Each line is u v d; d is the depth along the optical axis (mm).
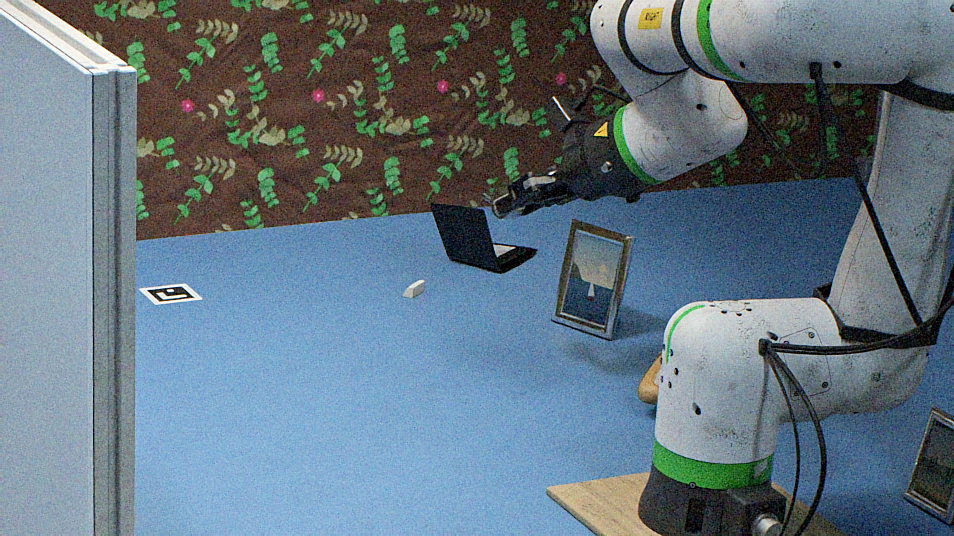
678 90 2551
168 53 3280
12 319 2197
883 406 2417
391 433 2722
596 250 3027
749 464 2395
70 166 1948
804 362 2355
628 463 2649
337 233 3432
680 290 3221
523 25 3462
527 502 2545
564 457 2663
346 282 3224
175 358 2942
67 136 1944
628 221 3519
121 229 1942
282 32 3328
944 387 2894
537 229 3469
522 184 2752
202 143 3359
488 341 3014
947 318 3143
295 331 3039
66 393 2056
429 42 3418
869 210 2128
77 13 3206
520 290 3205
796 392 2365
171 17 3258
